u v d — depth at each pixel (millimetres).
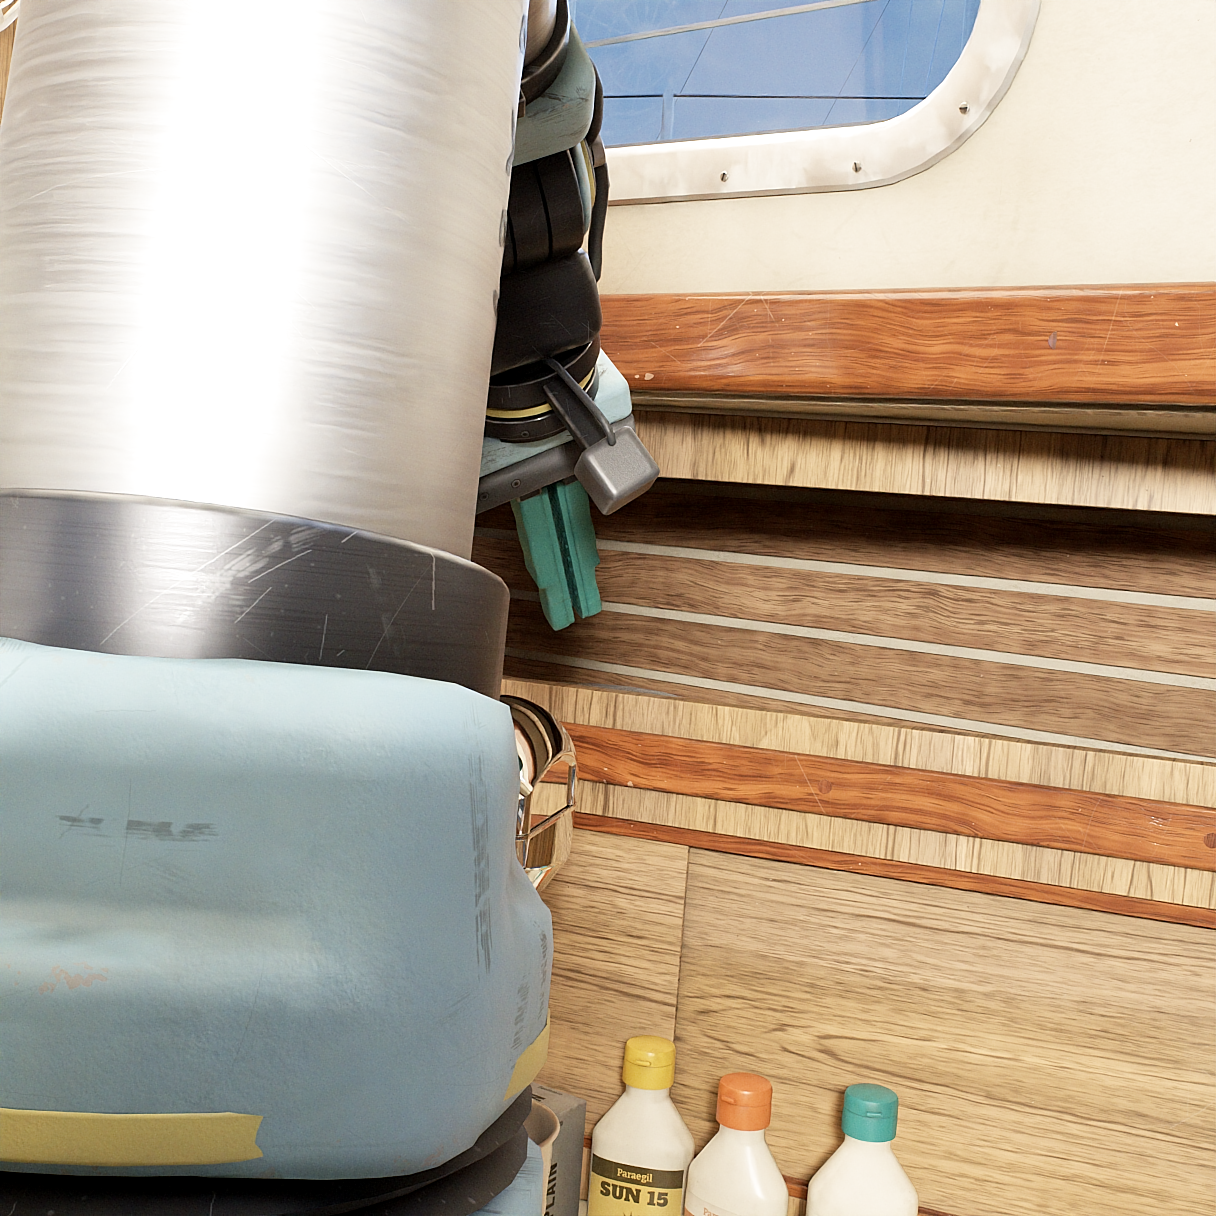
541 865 781
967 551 1273
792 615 1373
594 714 1094
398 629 168
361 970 148
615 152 946
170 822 150
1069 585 1229
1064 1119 1006
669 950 1088
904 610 1308
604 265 969
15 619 157
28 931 144
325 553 163
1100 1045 995
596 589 754
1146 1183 989
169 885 149
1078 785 978
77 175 171
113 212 169
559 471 673
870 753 1025
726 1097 952
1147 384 753
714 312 902
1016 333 792
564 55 492
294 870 150
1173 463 949
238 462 165
